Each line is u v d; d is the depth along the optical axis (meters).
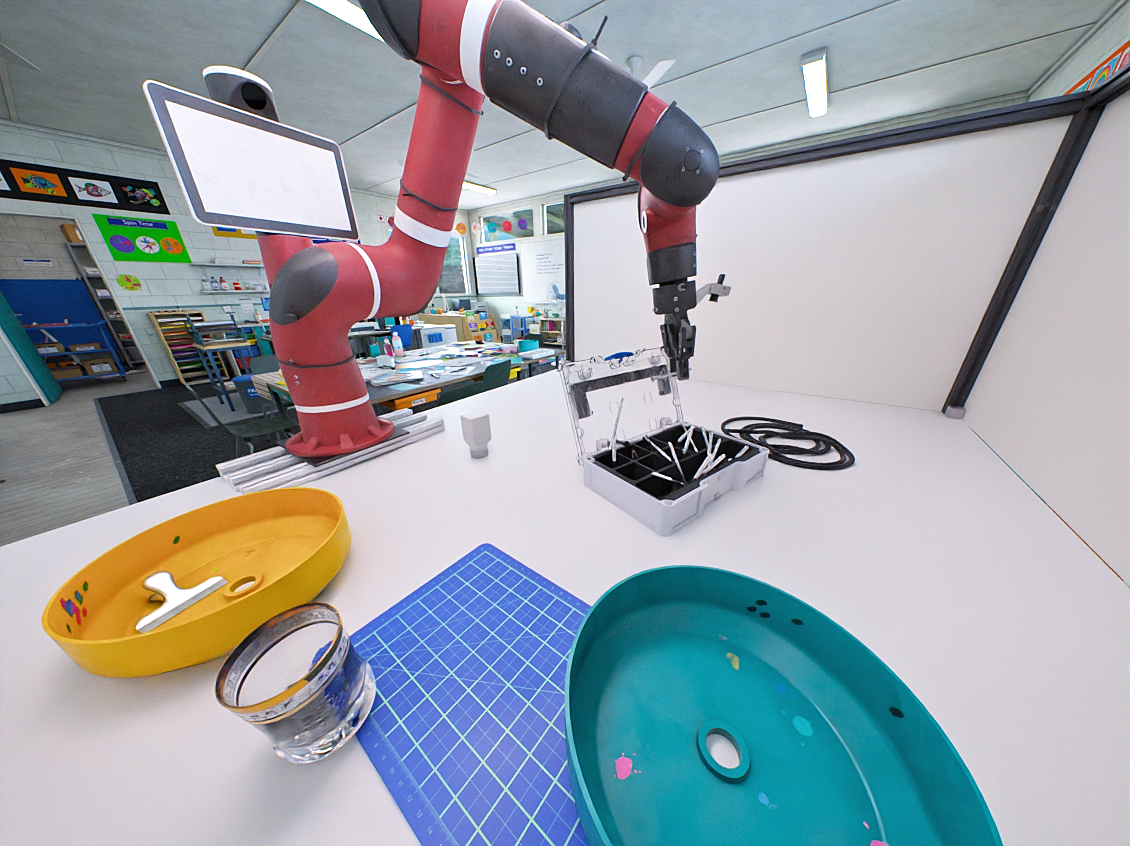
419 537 0.508
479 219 7.965
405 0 0.376
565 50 0.381
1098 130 0.667
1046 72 3.084
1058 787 0.245
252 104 0.575
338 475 0.684
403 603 0.397
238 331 3.817
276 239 0.587
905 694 0.241
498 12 0.371
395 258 0.671
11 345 3.884
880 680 0.258
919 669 0.322
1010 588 0.404
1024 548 0.464
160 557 0.433
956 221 0.832
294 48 2.595
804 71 2.902
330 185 0.644
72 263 5.712
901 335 0.952
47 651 0.354
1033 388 0.658
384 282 0.645
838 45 2.680
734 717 0.283
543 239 7.089
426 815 0.236
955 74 3.087
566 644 0.348
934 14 2.388
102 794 0.251
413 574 0.441
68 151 3.862
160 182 4.415
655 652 0.333
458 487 0.634
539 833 0.227
